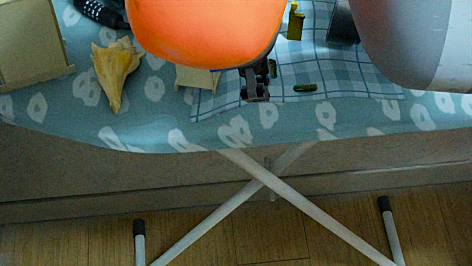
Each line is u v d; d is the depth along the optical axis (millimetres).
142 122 961
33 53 955
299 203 1416
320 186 1905
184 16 501
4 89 980
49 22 925
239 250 1841
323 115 975
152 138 948
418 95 998
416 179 1935
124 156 1705
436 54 533
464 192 1955
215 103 981
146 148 955
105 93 988
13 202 1802
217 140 955
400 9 524
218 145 963
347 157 1825
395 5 525
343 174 1872
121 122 961
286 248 1847
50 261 1812
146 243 1847
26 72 977
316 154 1797
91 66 1016
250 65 746
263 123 965
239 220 1891
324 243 1857
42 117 963
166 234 1863
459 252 1851
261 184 1459
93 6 1048
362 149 1804
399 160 1867
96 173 1748
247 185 1480
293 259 1829
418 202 1934
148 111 972
